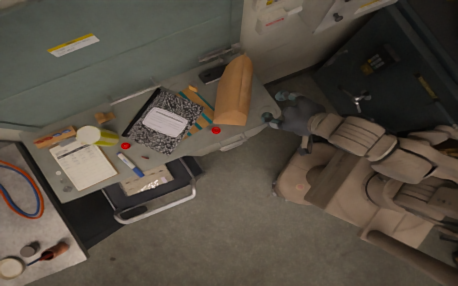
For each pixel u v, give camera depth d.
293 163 1.707
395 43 1.099
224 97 0.789
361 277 1.899
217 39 0.877
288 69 1.758
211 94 1.041
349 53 1.404
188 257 1.912
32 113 0.875
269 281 1.898
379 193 0.846
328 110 1.996
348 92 1.523
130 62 0.800
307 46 1.411
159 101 1.023
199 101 1.035
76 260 1.040
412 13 1.015
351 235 1.923
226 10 0.724
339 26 1.289
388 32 1.096
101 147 1.025
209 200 1.945
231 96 0.742
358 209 0.933
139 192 1.243
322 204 0.974
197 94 1.037
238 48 0.965
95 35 0.610
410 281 1.897
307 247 1.917
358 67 1.409
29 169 1.068
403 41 1.058
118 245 1.919
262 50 1.202
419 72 1.081
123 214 1.566
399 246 0.761
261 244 1.919
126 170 1.018
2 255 1.042
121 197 1.241
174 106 1.022
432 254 1.911
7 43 0.527
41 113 0.902
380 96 1.395
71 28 0.556
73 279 1.901
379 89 1.368
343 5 0.794
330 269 1.904
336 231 1.926
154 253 1.915
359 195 0.936
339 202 0.935
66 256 1.041
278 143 1.977
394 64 1.174
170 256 1.913
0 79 0.631
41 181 1.084
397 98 1.290
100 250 1.917
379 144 0.503
